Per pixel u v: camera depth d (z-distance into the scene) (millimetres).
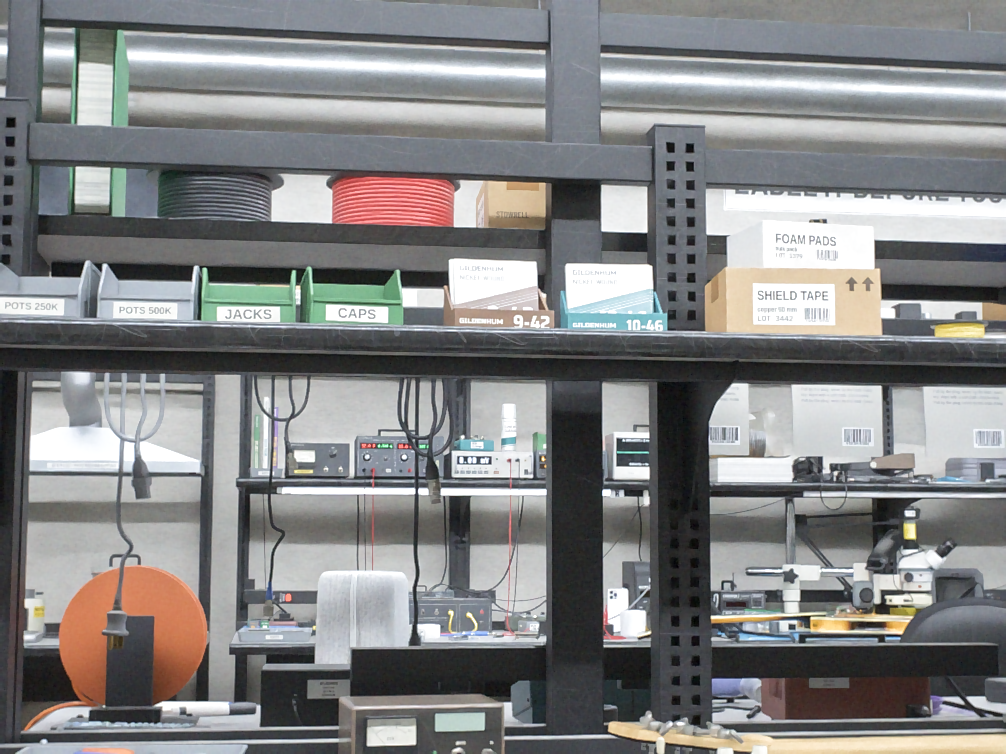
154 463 5070
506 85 5168
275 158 2087
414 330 1775
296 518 5609
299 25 2184
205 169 2090
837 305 1929
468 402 5601
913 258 2319
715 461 5413
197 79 5046
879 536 5761
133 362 1788
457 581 5523
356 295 1972
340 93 5146
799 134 6031
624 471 5353
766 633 5043
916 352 1856
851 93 5324
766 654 2223
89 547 5498
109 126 2061
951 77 5393
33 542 5474
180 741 1979
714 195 5957
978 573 5559
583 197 2205
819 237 1960
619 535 5766
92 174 2189
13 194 2026
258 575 5569
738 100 5289
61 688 5229
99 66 2206
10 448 1992
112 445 5069
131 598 2458
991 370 1933
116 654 2415
